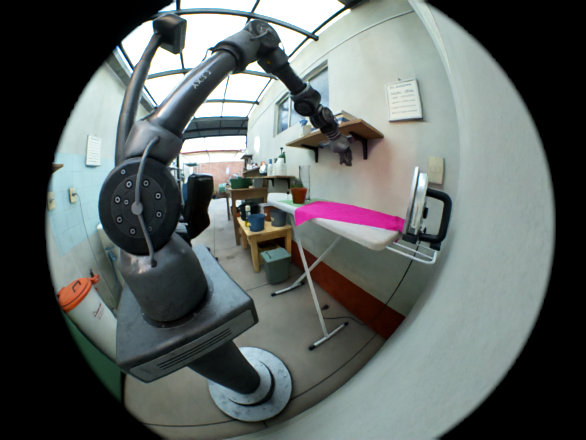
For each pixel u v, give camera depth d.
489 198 0.053
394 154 0.565
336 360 0.598
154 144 0.094
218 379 0.191
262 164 1.922
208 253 0.345
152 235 0.115
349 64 0.544
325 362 0.591
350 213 0.529
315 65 0.780
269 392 0.351
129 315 0.092
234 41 0.095
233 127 3.251
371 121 0.612
